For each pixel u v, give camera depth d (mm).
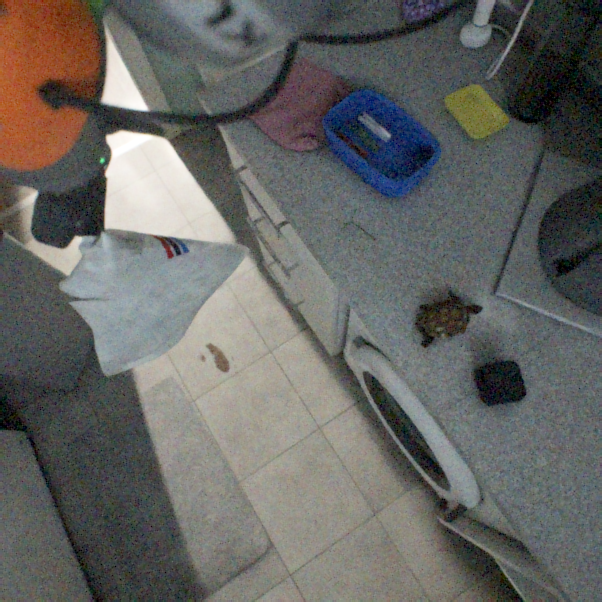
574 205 615
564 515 557
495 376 579
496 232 696
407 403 848
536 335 637
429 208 717
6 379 1595
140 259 601
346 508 1392
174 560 1361
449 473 836
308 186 743
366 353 982
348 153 696
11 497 1232
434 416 619
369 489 1407
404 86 805
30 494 1313
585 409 599
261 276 1676
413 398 842
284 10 169
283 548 1363
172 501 1419
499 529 915
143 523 1402
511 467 580
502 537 923
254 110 292
